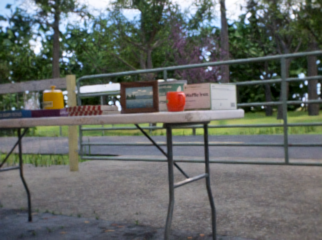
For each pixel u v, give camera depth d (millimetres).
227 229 2629
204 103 1995
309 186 3956
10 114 2390
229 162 4595
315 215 2882
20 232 2751
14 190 4414
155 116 1825
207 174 2235
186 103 2060
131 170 5627
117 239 2506
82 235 2622
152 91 2090
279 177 4548
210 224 2763
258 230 2580
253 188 3971
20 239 2590
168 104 1939
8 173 5845
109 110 2201
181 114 1761
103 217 3075
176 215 3044
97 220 2985
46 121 2155
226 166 5636
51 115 2242
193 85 2030
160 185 4351
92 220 2991
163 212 3153
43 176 5396
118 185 4459
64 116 2257
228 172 5076
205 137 2242
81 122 2037
